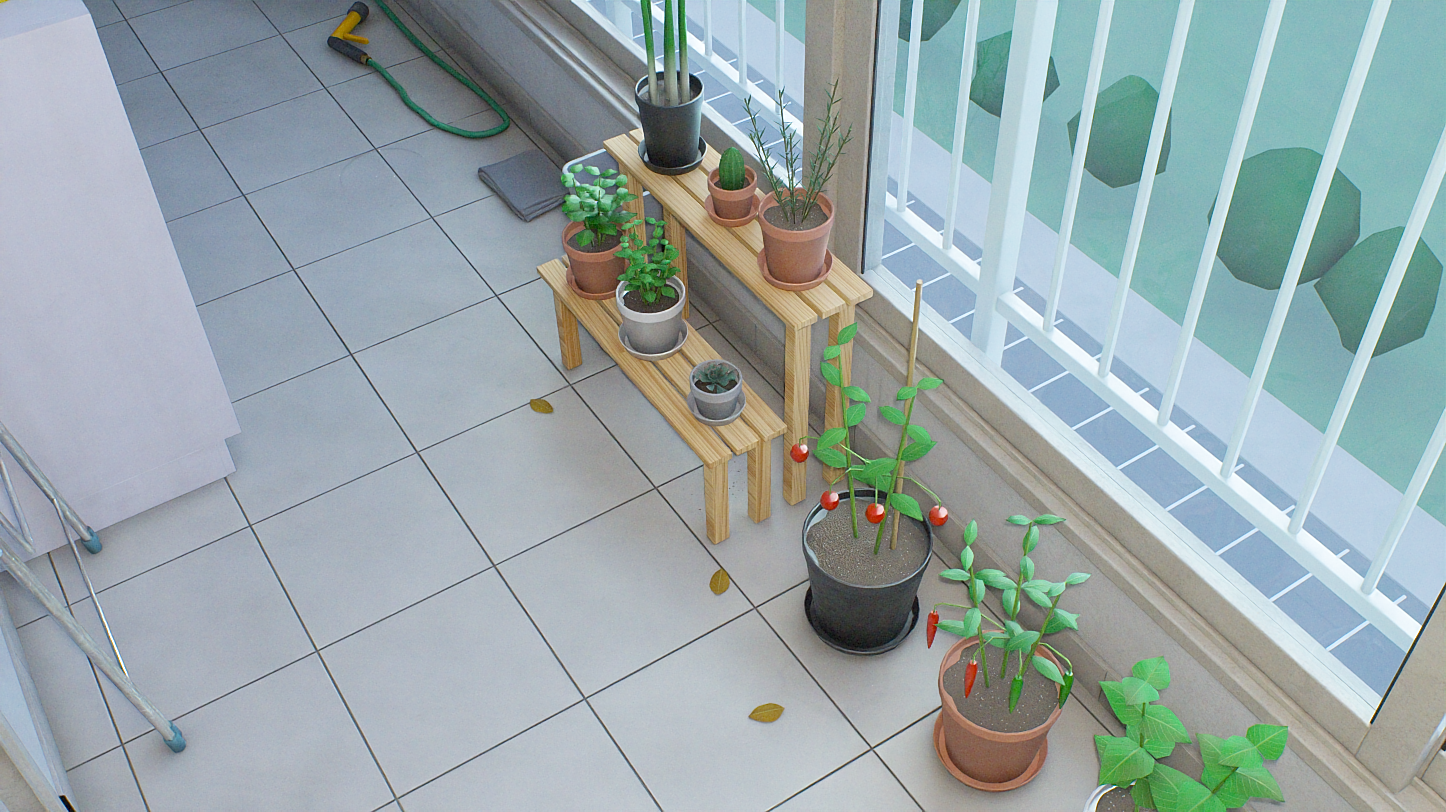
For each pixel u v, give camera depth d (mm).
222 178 3033
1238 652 1785
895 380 2218
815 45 2031
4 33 1795
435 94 3255
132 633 2177
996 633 1836
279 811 1957
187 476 2365
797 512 2334
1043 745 1998
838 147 2123
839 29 1980
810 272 2071
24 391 2099
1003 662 1905
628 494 2367
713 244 2166
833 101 2058
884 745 2018
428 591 2228
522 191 2943
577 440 2459
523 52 3032
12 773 1776
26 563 2280
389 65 3349
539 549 2286
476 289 2754
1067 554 1994
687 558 2268
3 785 1779
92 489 2272
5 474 1840
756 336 2575
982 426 2064
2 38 1786
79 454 2219
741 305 2588
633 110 2676
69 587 2243
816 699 2075
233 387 2567
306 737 2041
